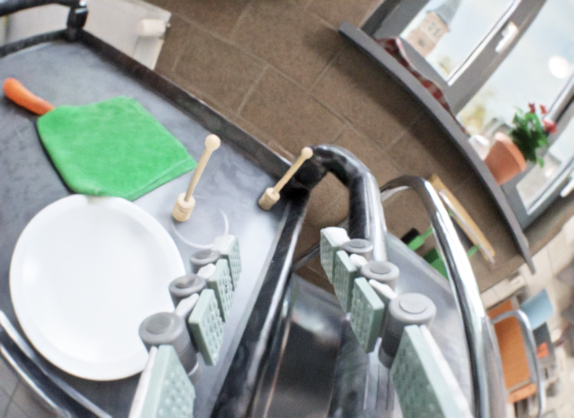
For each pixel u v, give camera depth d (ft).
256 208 1.063
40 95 0.626
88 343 0.350
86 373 0.283
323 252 0.418
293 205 1.182
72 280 0.420
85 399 0.260
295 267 1.812
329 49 1.816
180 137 1.068
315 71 1.965
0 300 0.226
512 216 1.720
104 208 0.577
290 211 1.149
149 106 1.073
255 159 1.291
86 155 0.650
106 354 0.355
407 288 1.221
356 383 0.323
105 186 0.637
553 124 1.174
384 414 0.263
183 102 1.196
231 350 0.590
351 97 2.023
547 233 2.003
